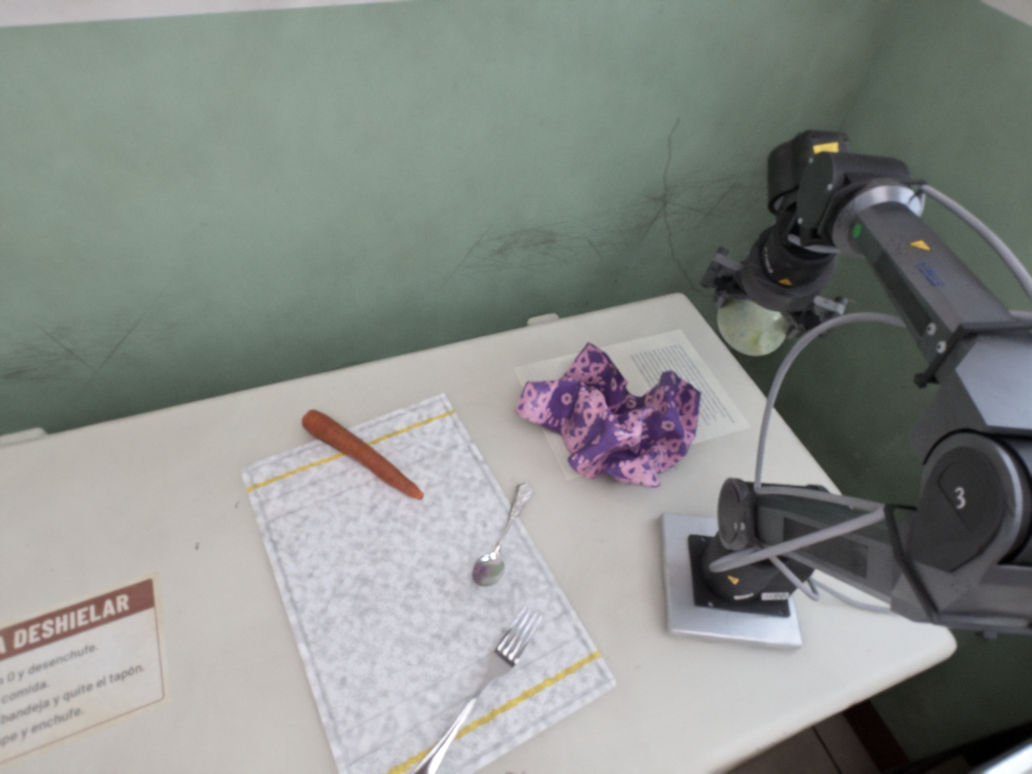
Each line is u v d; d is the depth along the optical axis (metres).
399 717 0.559
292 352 0.984
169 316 0.856
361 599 0.623
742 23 0.847
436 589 0.635
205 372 0.950
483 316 1.082
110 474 0.693
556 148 0.885
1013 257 0.355
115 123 0.661
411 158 0.815
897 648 0.636
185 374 0.939
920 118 0.925
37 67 0.602
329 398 0.781
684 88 0.890
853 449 1.194
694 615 0.626
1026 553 0.261
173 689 0.564
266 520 0.668
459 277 0.996
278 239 0.831
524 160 0.880
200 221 0.773
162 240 0.774
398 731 0.552
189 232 0.779
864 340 1.111
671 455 0.741
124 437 0.724
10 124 0.628
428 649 0.597
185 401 0.978
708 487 0.740
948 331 0.331
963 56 0.850
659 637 0.625
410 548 0.660
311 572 0.636
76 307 0.797
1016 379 0.294
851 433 1.189
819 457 1.283
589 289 1.132
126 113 0.658
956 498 0.287
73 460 0.701
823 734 1.375
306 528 0.666
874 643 0.637
